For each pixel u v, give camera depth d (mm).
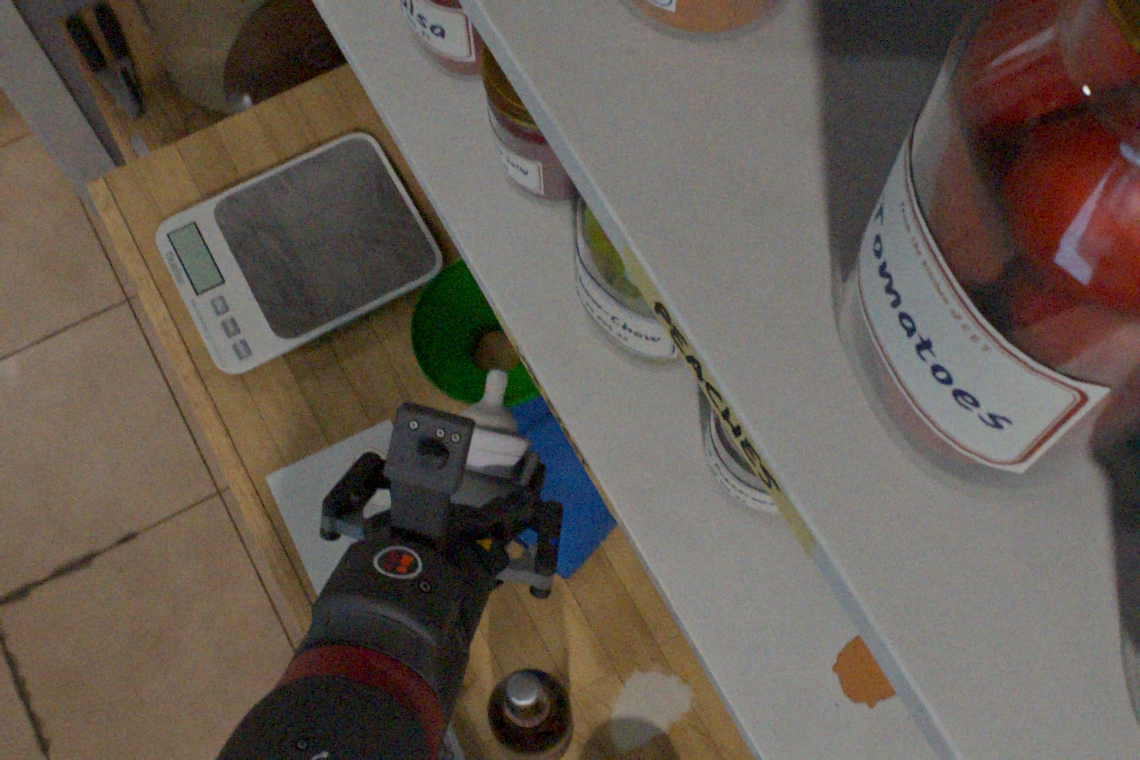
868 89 429
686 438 682
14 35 1763
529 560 736
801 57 434
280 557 1091
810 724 630
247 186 1192
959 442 345
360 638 609
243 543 2000
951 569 372
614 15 440
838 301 402
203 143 1234
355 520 738
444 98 757
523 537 1076
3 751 1893
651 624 1069
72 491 2032
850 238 410
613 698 1048
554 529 750
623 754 1033
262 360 1132
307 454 1123
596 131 424
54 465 2047
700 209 414
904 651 364
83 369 2104
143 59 1767
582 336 703
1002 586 370
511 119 650
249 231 1175
